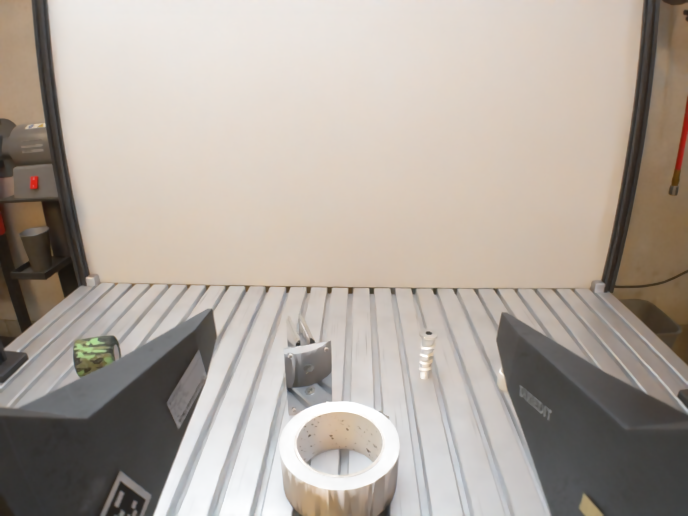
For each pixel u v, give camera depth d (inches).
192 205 28.66
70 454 2.62
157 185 28.22
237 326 25.54
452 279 29.89
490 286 29.97
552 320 25.69
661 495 2.26
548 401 3.68
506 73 24.67
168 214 28.97
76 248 29.38
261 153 27.18
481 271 29.57
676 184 39.19
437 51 24.43
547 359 3.70
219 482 15.08
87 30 24.47
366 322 25.95
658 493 2.28
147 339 24.67
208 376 21.01
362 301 28.46
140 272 30.73
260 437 17.25
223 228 29.19
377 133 26.43
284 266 30.05
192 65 25.26
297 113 26.17
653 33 22.39
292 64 25.08
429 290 29.87
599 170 26.52
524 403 4.12
